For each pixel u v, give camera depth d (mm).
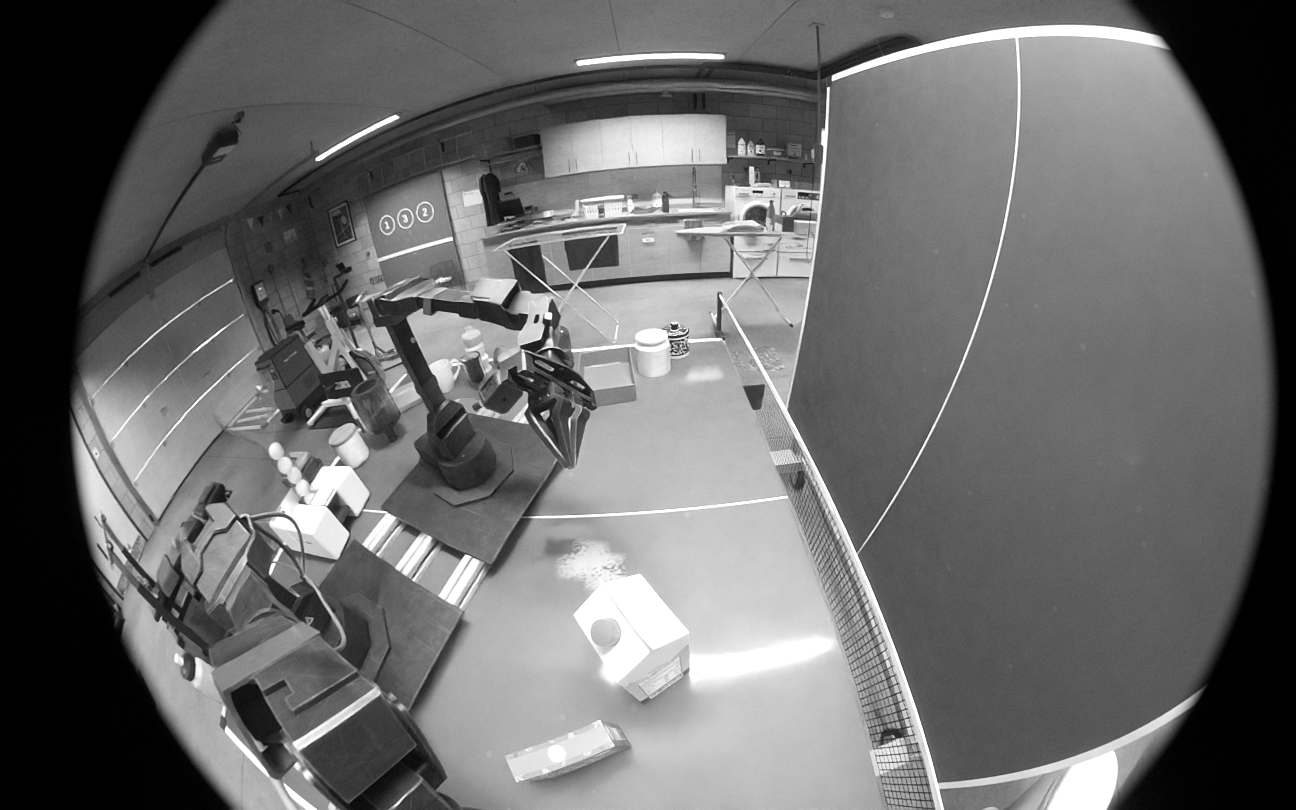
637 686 314
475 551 560
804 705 371
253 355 2710
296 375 2095
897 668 291
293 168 1808
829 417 1136
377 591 457
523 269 2562
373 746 51
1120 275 186
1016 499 402
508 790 255
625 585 338
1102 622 169
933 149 494
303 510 507
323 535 499
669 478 770
